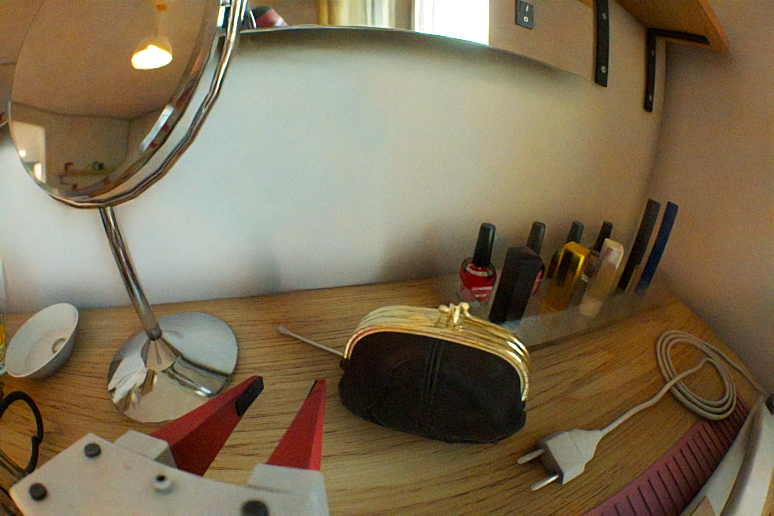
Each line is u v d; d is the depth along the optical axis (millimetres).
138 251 234
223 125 202
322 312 262
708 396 137
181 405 162
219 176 222
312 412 115
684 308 252
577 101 243
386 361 139
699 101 187
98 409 148
